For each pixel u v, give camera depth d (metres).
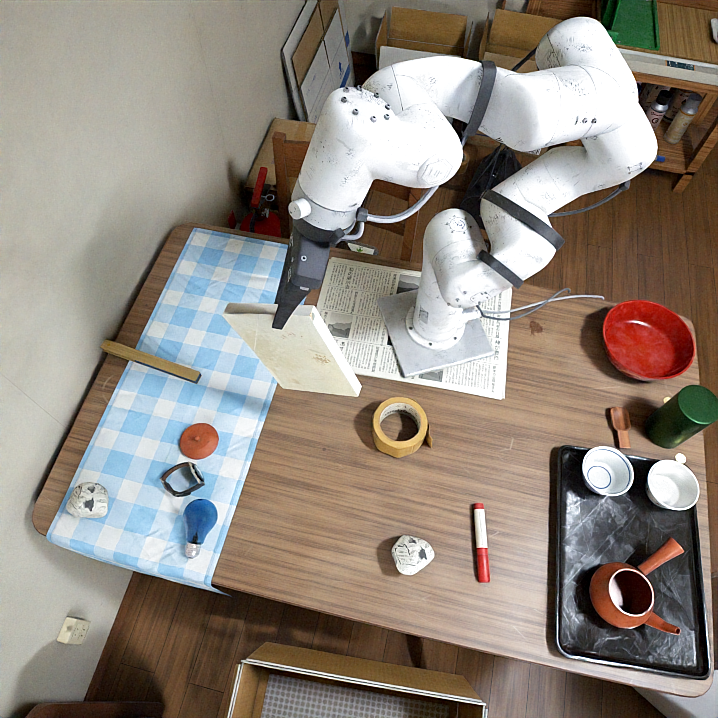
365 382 1.152
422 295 1.069
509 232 0.841
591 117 0.632
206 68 1.397
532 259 0.844
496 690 1.508
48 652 1.221
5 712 1.101
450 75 0.623
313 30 2.093
